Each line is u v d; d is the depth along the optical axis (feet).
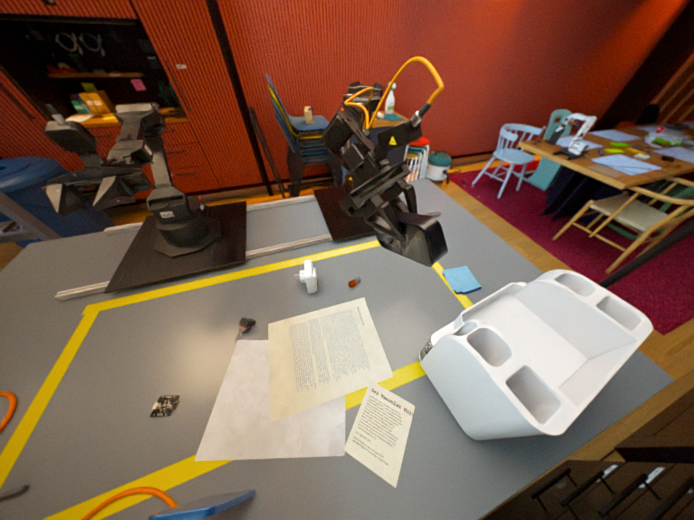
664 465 2.136
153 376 1.550
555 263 6.376
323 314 1.925
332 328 1.836
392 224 1.067
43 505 1.120
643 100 12.517
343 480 1.209
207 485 1.183
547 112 10.638
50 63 5.602
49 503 1.125
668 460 2.301
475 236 2.758
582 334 1.304
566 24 8.001
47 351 1.653
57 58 5.587
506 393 0.912
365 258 2.434
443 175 9.317
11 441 1.288
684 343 4.737
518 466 1.266
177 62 5.357
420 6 6.229
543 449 1.322
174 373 1.567
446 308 2.004
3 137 5.216
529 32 7.744
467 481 1.218
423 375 1.598
